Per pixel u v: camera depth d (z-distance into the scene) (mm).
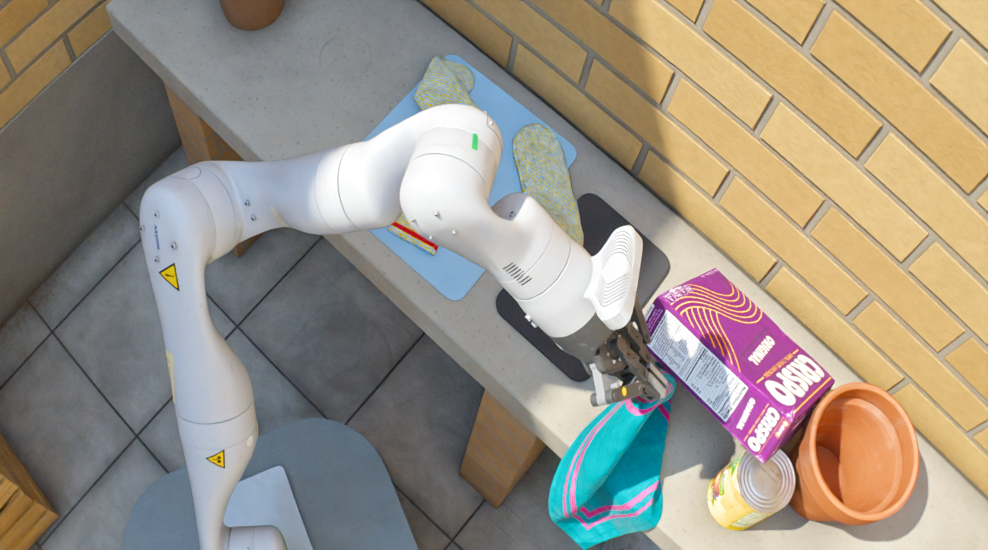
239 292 1811
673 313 993
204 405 891
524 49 1207
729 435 1085
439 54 1264
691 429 1083
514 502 1705
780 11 852
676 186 1169
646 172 1198
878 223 940
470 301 1119
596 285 758
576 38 1118
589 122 1214
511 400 1094
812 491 945
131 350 1732
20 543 1483
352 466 1395
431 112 711
